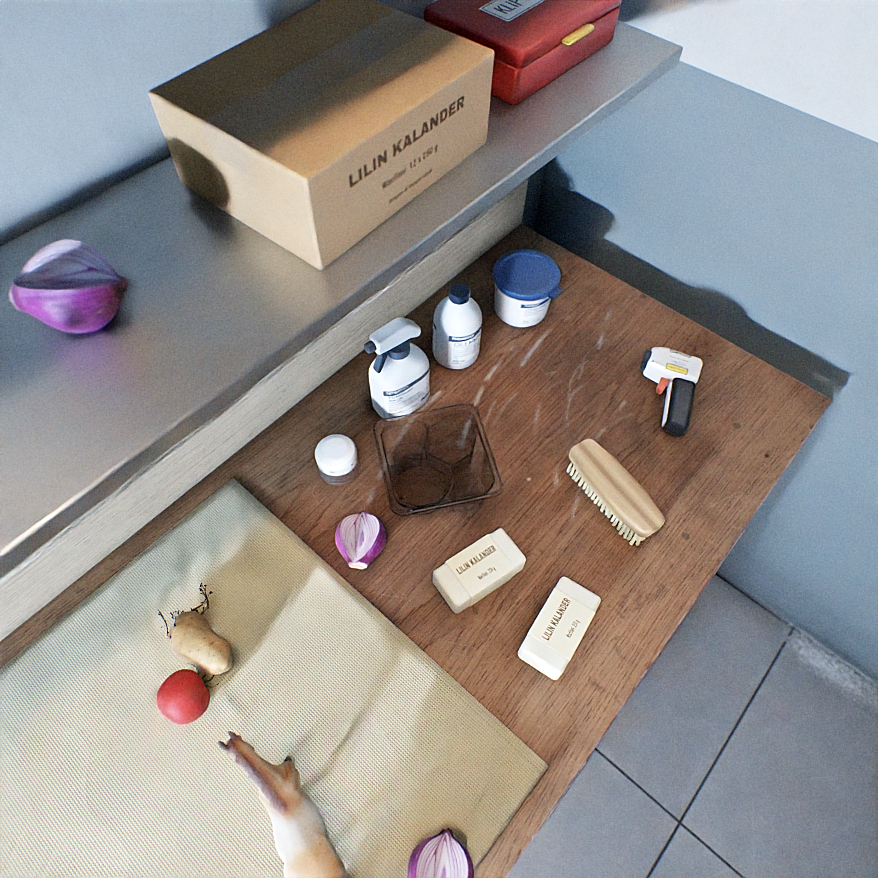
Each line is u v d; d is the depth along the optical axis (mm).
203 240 592
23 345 521
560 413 1067
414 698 820
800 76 910
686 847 1464
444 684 830
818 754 1573
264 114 537
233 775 771
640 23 1009
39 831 736
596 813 1496
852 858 1459
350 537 889
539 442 1036
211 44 628
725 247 1158
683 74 1015
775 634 1728
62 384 501
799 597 1653
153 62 596
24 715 800
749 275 1162
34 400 493
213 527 941
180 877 716
